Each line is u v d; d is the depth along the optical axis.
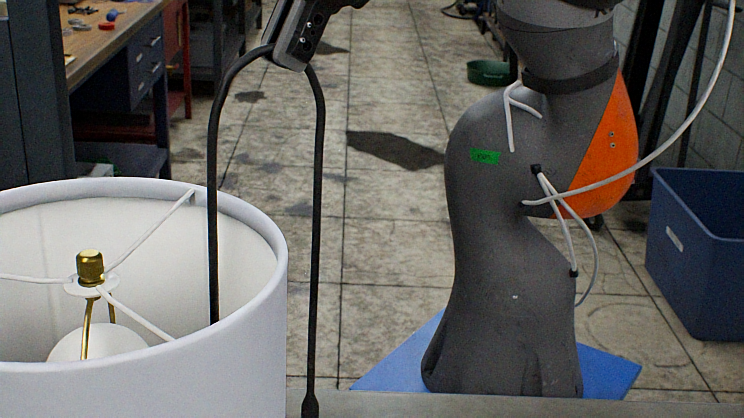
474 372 1.122
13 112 0.622
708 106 3.952
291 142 4.537
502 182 1.021
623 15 5.239
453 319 1.152
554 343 1.113
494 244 1.070
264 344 0.397
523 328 1.091
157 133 3.752
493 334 1.102
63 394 0.333
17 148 0.634
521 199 1.029
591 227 3.685
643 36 3.613
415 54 6.581
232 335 0.369
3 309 0.505
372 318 2.912
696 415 0.973
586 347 1.311
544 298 1.085
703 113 4.004
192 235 0.520
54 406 0.335
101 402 0.339
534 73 0.961
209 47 5.069
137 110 4.368
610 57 0.954
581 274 3.302
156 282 0.540
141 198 0.515
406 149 4.546
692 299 2.889
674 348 2.840
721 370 2.733
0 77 0.611
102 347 0.429
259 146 4.451
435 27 7.593
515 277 1.076
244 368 0.385
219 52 4.932
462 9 8.148
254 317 0.381
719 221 3.352
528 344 1.098
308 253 3.340
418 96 5.495
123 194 0.510
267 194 3.864
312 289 0.553
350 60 6.288
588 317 2.999
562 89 0.947
